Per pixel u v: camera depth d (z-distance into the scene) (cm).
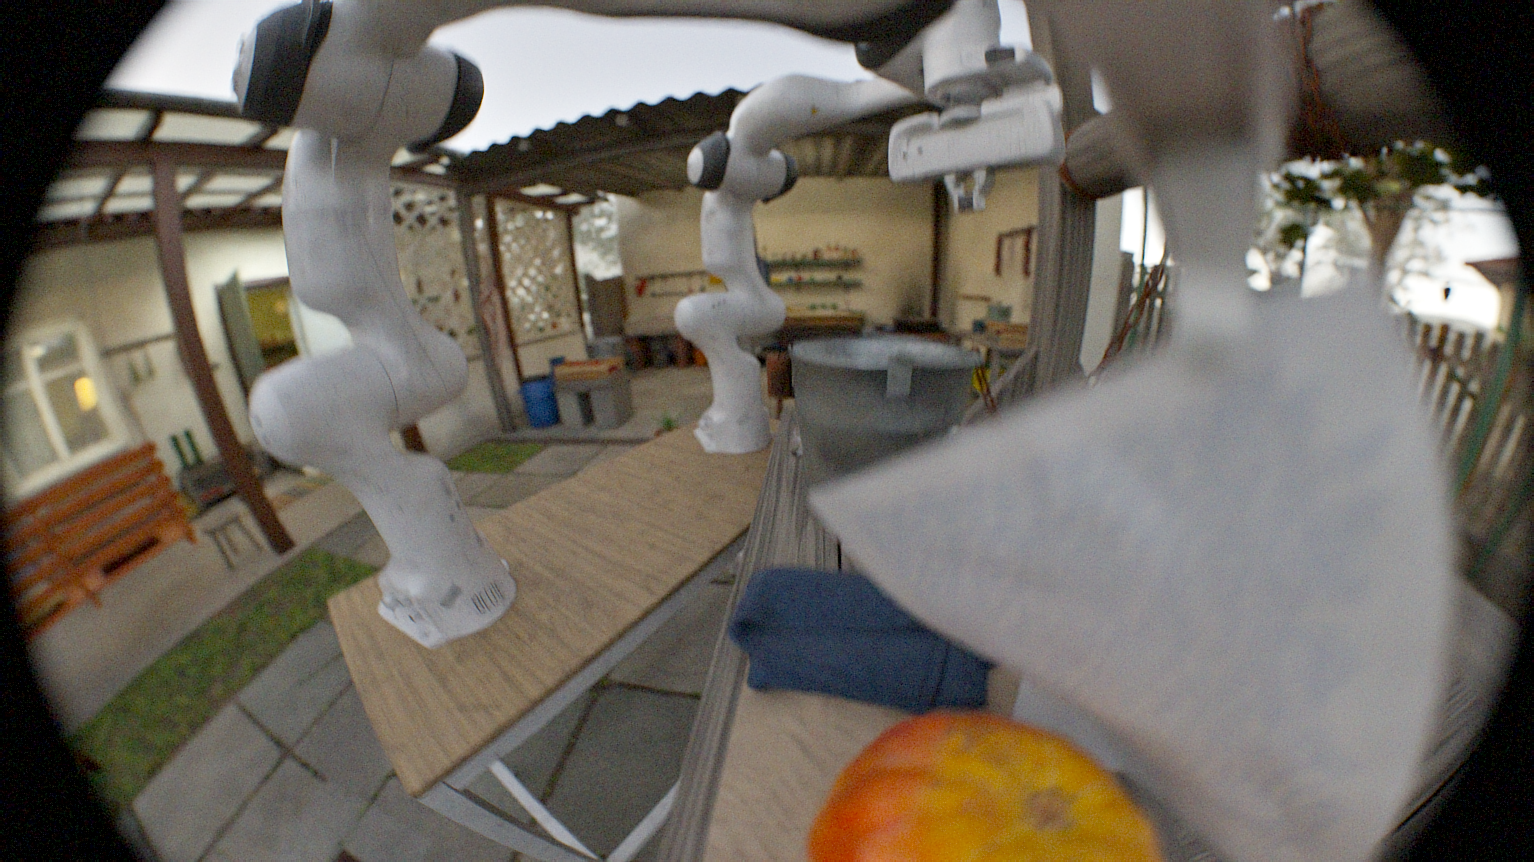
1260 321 5.8
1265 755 6.4
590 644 41.1
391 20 11.6
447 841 51.4
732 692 28.7
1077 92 47.1
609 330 523.5
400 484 33.1
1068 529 11.9
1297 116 12.7
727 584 147.0
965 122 30.5
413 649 36.8
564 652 39.6
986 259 368.1
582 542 60.3
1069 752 14.2
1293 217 453.8
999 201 316.3
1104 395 9.6
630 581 51.8
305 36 8.6
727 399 88.5
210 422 104.6
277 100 10.5
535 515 68.0
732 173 60.8
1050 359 72.1
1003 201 308.4
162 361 138.2
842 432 46.9
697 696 100.7
